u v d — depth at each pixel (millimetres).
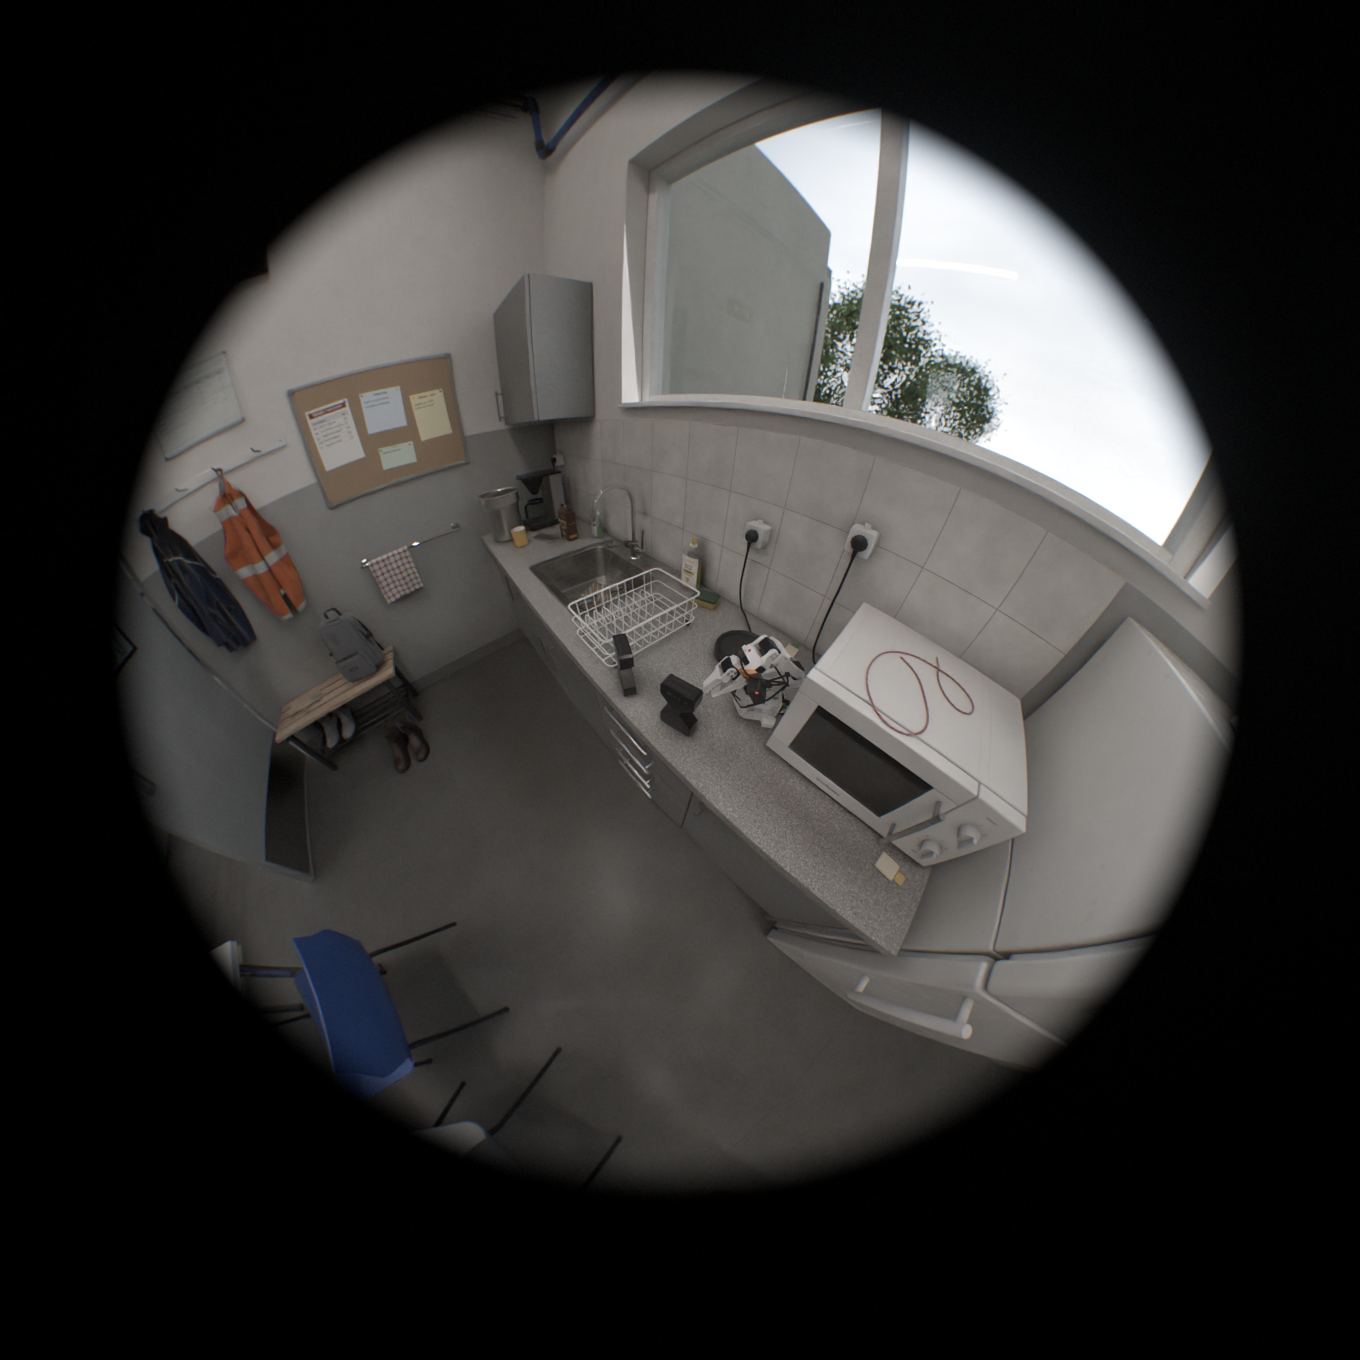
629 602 1033
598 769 1417
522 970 671
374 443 840
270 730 831
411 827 1006
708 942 835
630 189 389
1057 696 338
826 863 431
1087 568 255
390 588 1198
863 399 523
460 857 969
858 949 401
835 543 678
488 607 1807
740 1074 414
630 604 984
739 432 718
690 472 920
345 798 992
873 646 512
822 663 471
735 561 965
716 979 719
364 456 835
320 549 861
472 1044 386
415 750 1279
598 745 1524
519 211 526
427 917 725
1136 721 135
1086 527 238
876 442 492
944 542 475
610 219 494
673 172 339
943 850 340
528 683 1810
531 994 605
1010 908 184
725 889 1006
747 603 1012
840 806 517
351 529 951
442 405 975
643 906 941
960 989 151
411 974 518
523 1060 391
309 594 890
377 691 1407
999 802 259
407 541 1213
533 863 1022
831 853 445
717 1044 515
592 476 1378
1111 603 231
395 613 1329
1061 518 272
